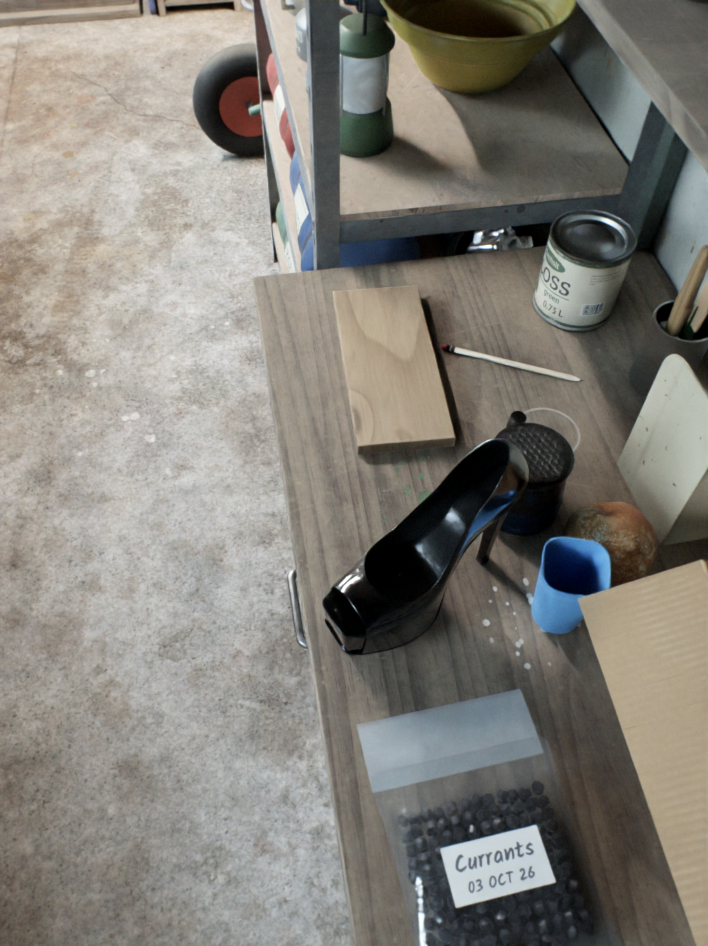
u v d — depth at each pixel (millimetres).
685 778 611
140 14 3368
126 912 1386
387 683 798
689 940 667
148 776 1522
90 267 2407
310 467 958
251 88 2561
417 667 809
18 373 2145
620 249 1032
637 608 691
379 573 810
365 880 692
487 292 1148
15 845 1448
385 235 1197
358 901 682
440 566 797
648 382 1009
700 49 669
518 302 1136
